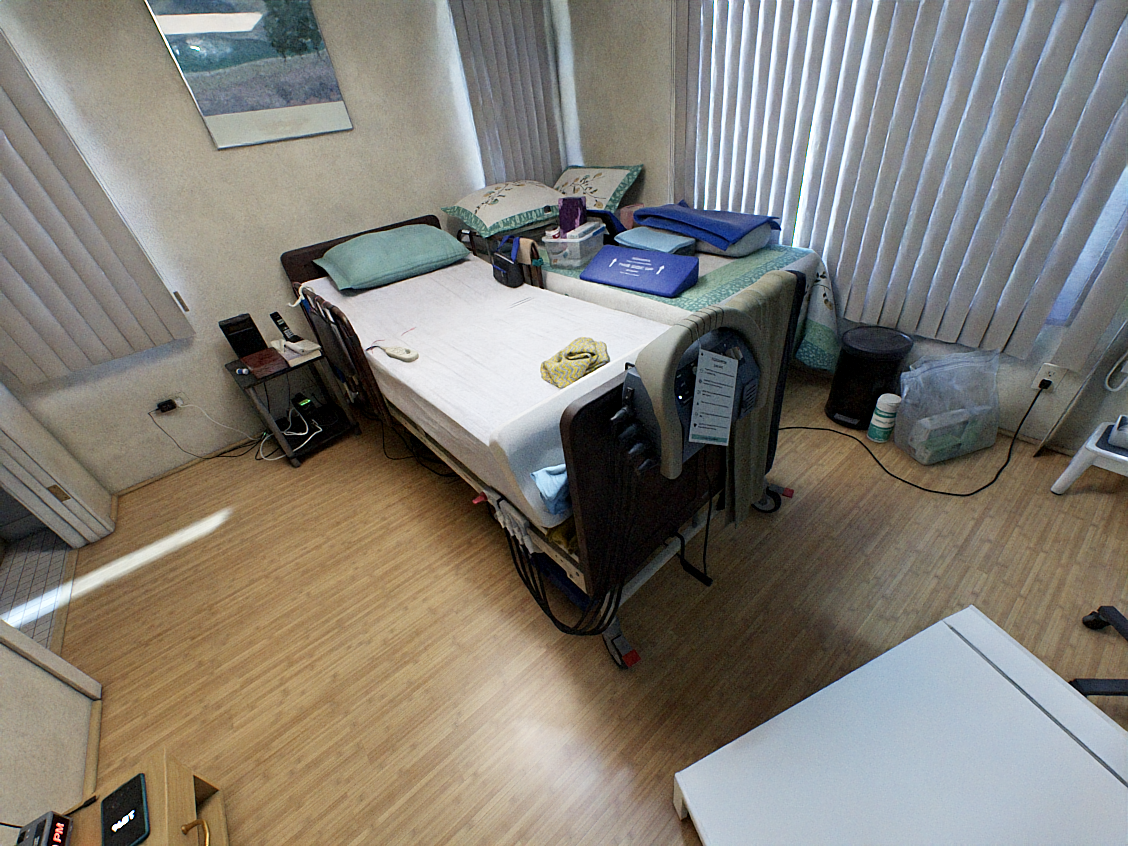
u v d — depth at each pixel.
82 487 2.130
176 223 2.128
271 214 2.338
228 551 1.959
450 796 1.159
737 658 1.349
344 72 2.303
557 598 1.584
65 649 1.654
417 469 2.265
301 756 1.275
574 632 1.194
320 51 2.204
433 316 2.082
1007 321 1.758
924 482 1.810
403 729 1.300
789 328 1.296
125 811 0.961
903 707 0.933
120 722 1.413
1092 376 1.690
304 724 1.343
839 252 2.109
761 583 1.538
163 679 1.513
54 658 1.390
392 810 1.149
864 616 1.406
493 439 1.054
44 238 1.837
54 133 1.751
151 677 1.524
